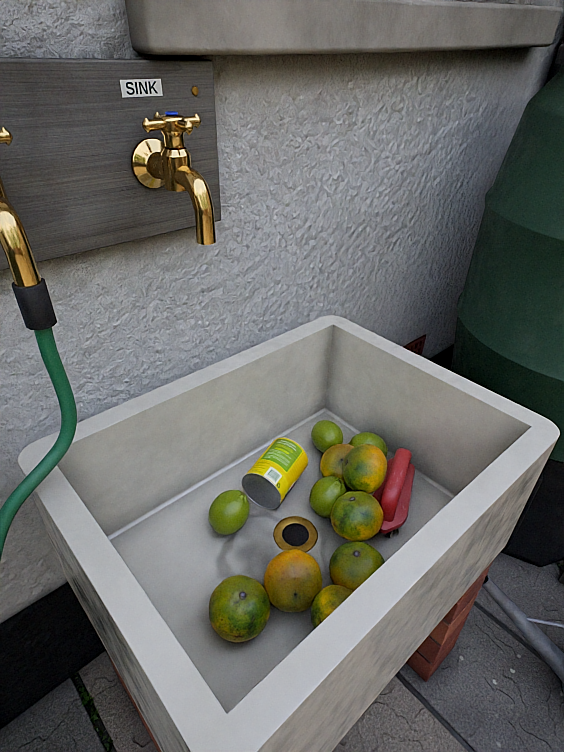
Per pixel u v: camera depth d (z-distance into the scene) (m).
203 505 0.812
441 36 0.808
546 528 1.135
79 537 0.513
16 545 0.751
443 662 1.011
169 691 0.398
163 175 0.557
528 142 0.840
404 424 0.864
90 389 0.710
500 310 0.932
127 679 0.569
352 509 0.701
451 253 1.267
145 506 0.783
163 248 0.685
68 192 0.541
